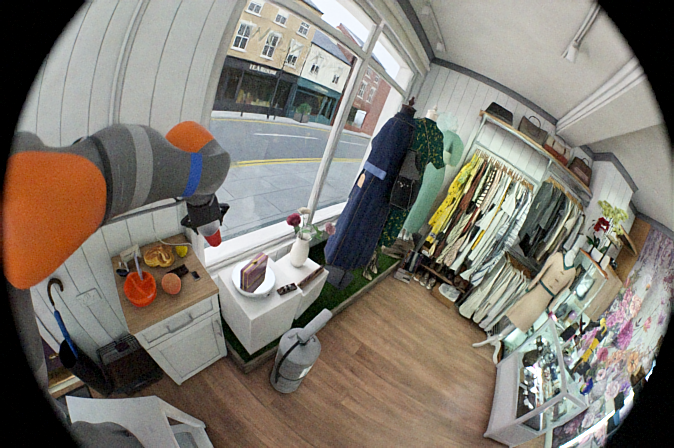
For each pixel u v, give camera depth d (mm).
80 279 406
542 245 1663
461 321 2248
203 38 468
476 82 1879
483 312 2079
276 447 749
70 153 64
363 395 1240
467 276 2127
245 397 969
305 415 1003
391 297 2271
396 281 2547
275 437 808
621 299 730
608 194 913
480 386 1442
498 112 1668
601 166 993
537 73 952
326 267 2106
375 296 2207
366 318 1910
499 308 1942
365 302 2086
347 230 1572
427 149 1743
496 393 1296
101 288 535
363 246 1660
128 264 584
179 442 413
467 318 2327
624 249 912
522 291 1784
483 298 2142
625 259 848
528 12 393
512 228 1741
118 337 667
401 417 1122
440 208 2137
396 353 1649
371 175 1442
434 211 2700
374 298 2176
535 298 1452
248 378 1090
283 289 1112
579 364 593
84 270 427
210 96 699
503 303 1901
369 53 1298
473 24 923
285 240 1879
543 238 1579
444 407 1226
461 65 1837
